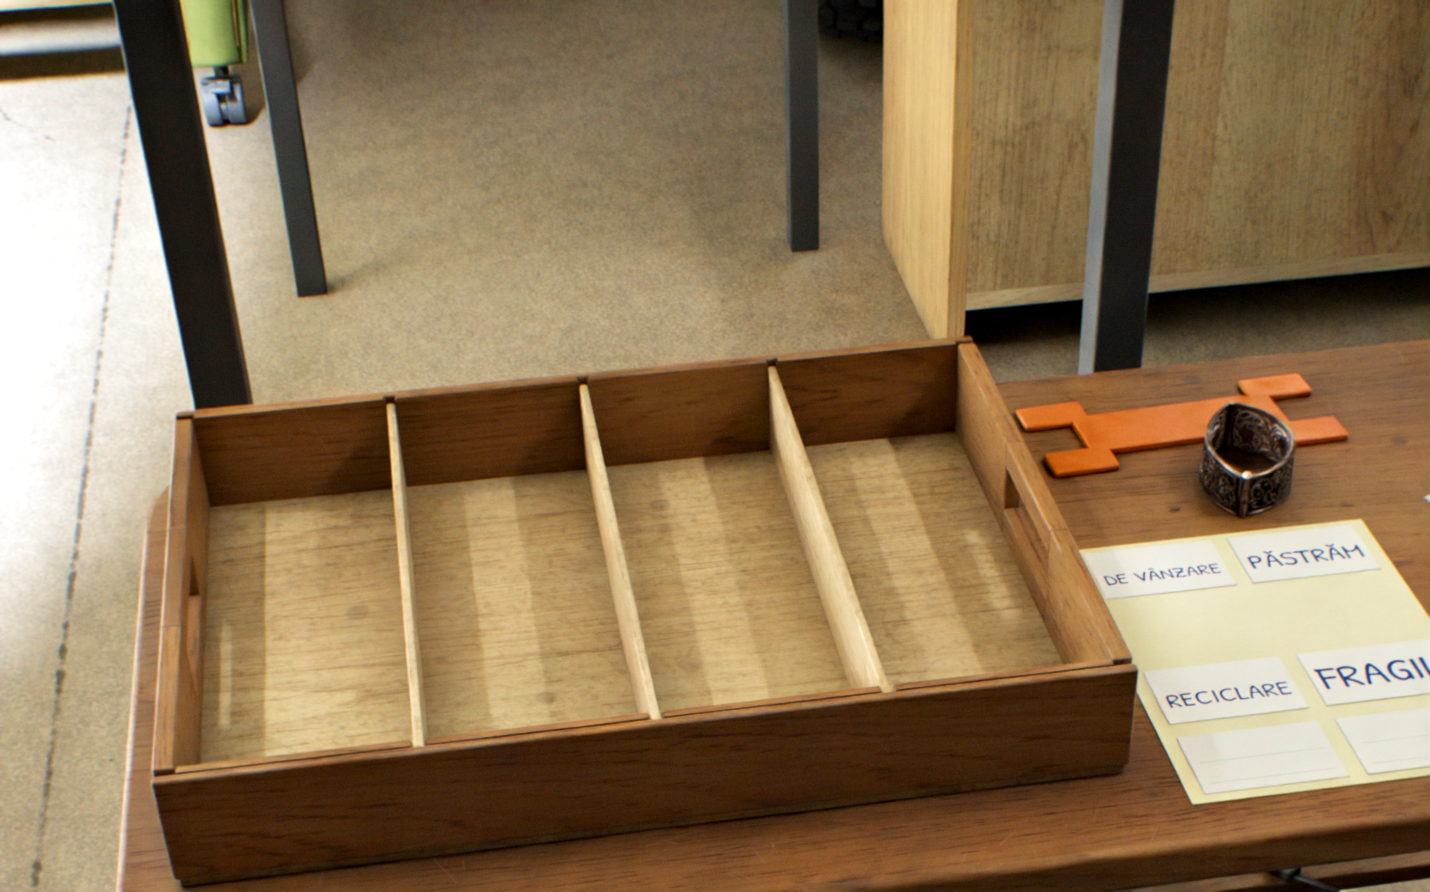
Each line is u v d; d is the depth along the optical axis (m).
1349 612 1.072
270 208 2.504
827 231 2.439
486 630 1.063
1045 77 2.032
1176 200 2.129
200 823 0.912
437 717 1.012
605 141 2.630
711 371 1.152
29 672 1.835
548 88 2.755
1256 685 1.027
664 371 1.148
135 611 1.900
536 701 1.020
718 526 1.130
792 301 2.315
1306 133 2.110
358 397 1.133
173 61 1.138
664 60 2.818
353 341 2.262
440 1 2.987
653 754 0.930
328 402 1.129
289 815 0.918
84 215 2.497
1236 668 1.037
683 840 0.951
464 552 1.115
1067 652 1.023
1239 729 1.003
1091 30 2.013
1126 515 1.142
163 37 1.130
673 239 2.429
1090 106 2.057
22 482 2.063
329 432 1.136
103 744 1.760
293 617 1.074
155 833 0.960
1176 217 2.140
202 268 1.207
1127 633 1.061
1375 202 2.166
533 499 1.152
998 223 2.113
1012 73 2.025
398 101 2.731
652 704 0.938
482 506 1.148
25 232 2.466
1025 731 0.956
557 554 1.112
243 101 2.665
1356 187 2.153
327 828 0.925
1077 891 0.949
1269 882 1.361
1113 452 1.186
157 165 1.169
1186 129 2.087
